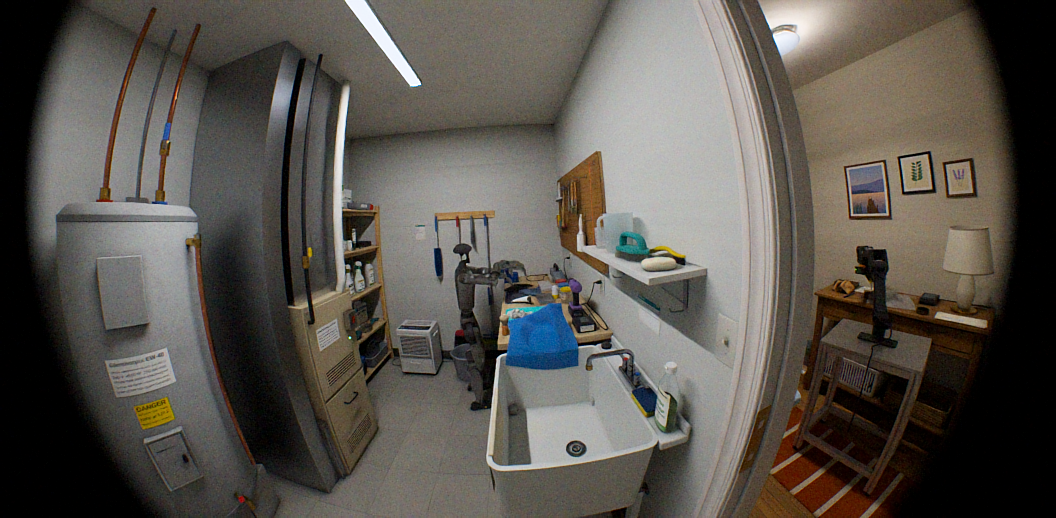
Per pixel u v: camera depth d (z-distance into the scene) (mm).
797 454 594
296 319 863
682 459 451
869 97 818
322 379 878
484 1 863
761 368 302
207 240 731
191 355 413
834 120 1105
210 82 787
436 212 2310
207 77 784
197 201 741
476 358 1521
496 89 1658
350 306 1237
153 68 481
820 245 1271
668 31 548
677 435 452
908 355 335
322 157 1177
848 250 1039
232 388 674
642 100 748
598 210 1209
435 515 667
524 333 1059
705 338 475
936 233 466
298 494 583
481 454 1077
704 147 493
